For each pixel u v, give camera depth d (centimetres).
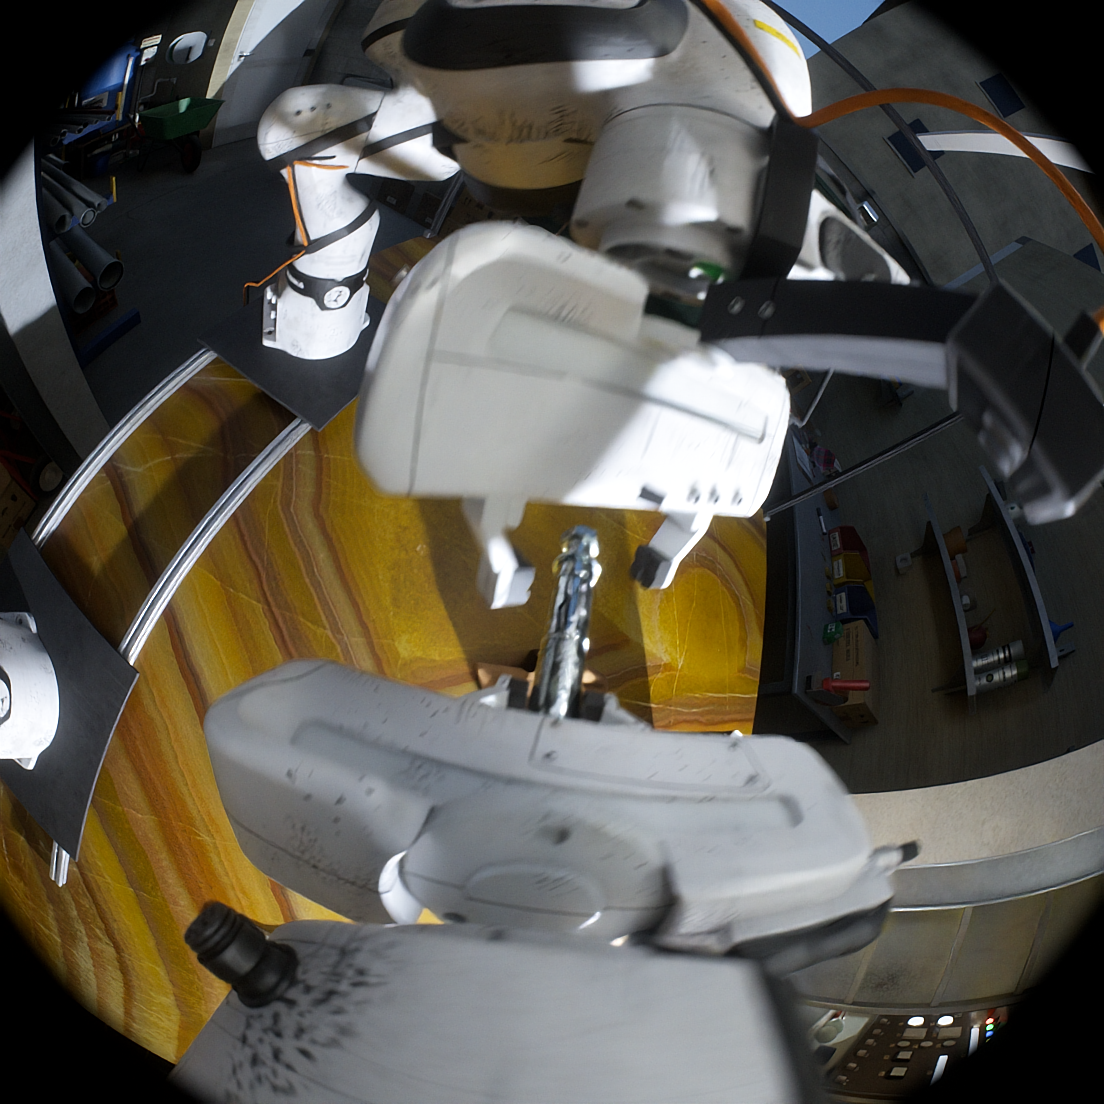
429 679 44.7
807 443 178.9
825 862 5.5
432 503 53.2
